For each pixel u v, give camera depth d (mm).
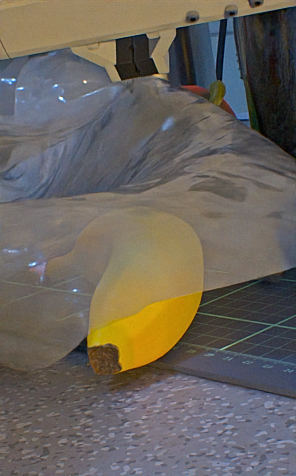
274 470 354
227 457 368
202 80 855
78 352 493
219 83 653
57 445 399
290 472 350
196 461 369
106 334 434
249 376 425
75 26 562
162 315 445
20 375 477
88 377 461
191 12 554
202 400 418
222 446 377
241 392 419
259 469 356
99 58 599
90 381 456
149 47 603
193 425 397
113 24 562
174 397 425
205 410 408
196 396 423
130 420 411
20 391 458
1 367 490
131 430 402
